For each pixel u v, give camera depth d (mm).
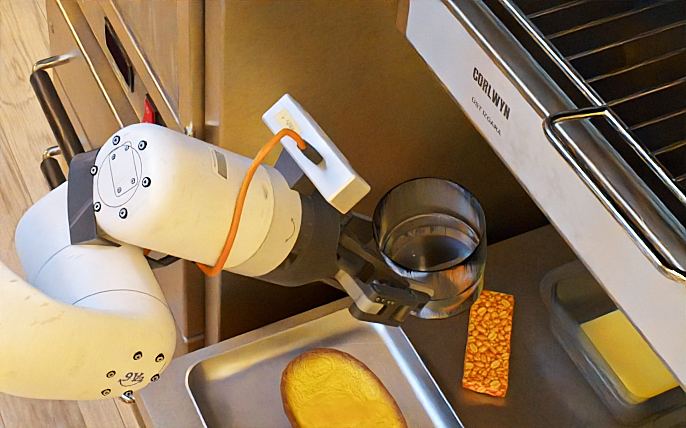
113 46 1482
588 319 1358
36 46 2944
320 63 1175
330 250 879
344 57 1183
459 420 1243
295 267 866
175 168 778
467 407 1278
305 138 862
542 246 1431
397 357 1315
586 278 1398
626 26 958
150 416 1270
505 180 1420
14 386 743
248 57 1131
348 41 1172
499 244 1433
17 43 2951
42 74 1619
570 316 1360
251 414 1267
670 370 832
